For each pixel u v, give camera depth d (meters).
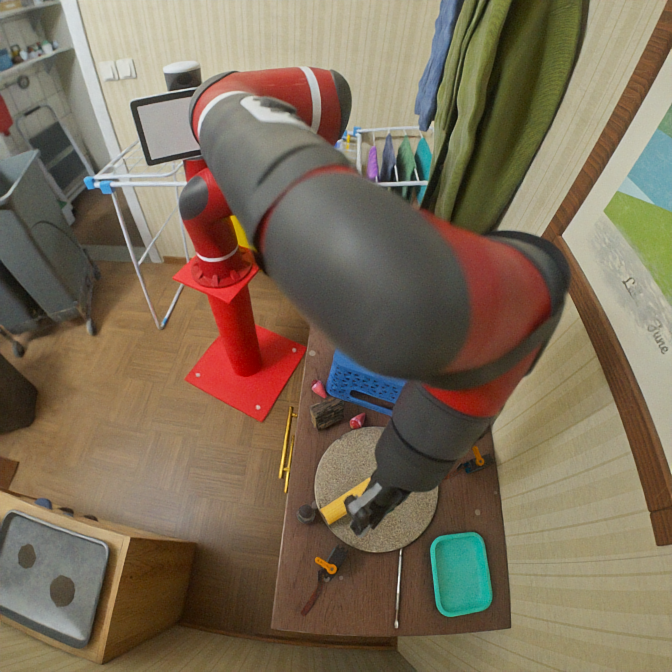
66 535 0.608
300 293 0.157
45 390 1.384
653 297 0.268
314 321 0.160
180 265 1.961
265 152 0.179
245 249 1.104
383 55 1.003
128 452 1.265
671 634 0.170
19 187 0.998
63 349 1.535
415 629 0.402
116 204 1.002
